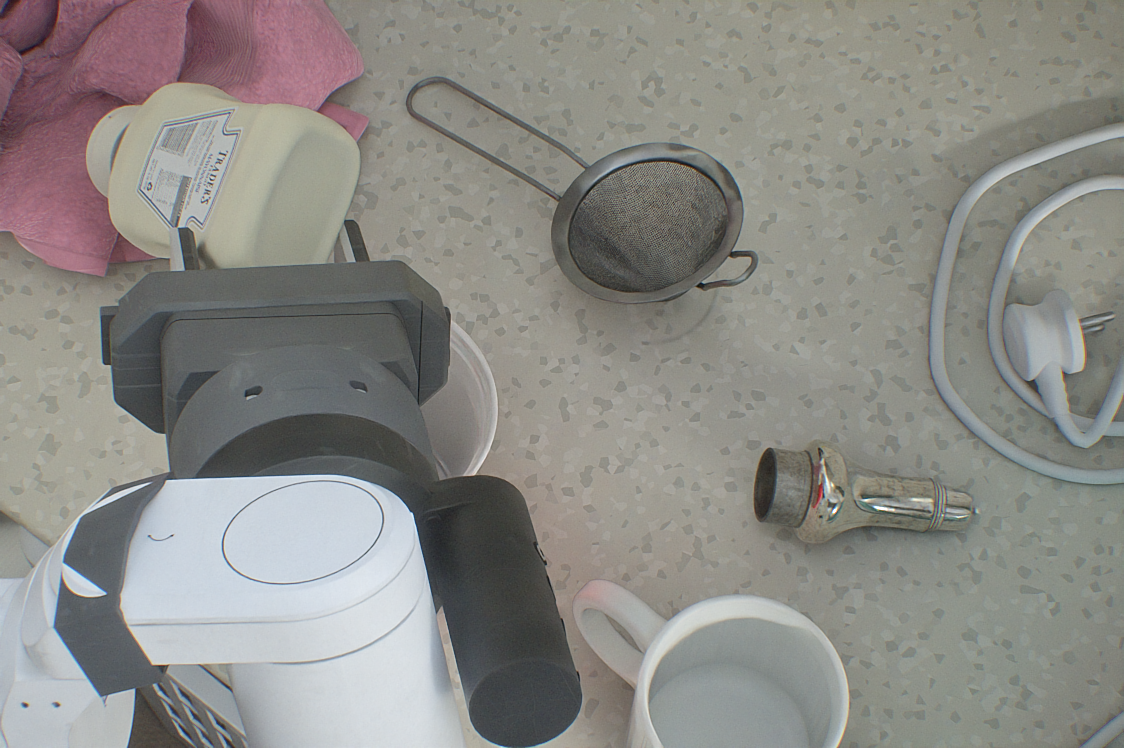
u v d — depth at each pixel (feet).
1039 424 3.998
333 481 2.720
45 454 3.956
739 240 4.096
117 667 2.660
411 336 3.246
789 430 3.988
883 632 3.880
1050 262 4.091
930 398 4.009
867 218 4.112
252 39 4.048
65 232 3.974
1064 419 3.951
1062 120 4.177
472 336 4.033
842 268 4.082
